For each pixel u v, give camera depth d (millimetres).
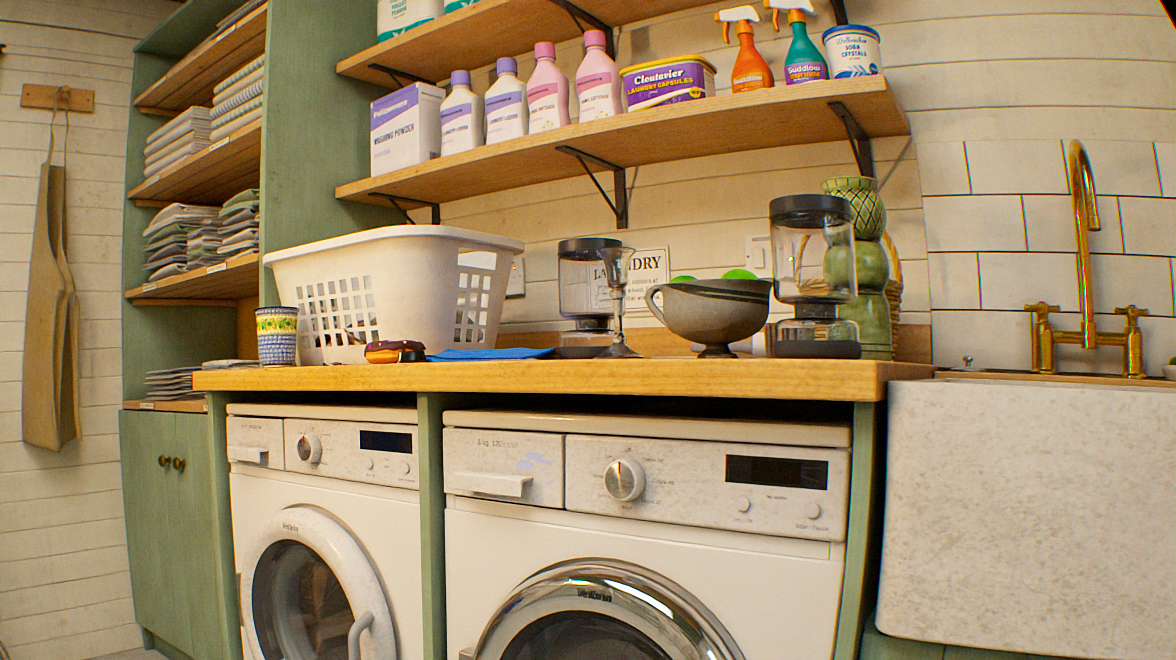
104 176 2206
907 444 627
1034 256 915
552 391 906
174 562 2066
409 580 1196
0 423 2019
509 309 1754
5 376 2024
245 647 1594
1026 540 537
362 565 1240
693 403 1213
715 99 1088
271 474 1461
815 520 733
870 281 869
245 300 2531
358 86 1817
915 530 624
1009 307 962
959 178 996
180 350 2423
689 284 845
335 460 1299
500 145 1413
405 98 1687
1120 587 458
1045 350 879
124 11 2163
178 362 2420
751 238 1308
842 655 694
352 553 1251
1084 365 867
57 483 2166
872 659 689
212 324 2505
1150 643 426
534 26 1483
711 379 757
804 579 747
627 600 863
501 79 1541
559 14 1415
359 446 1251
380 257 1330
